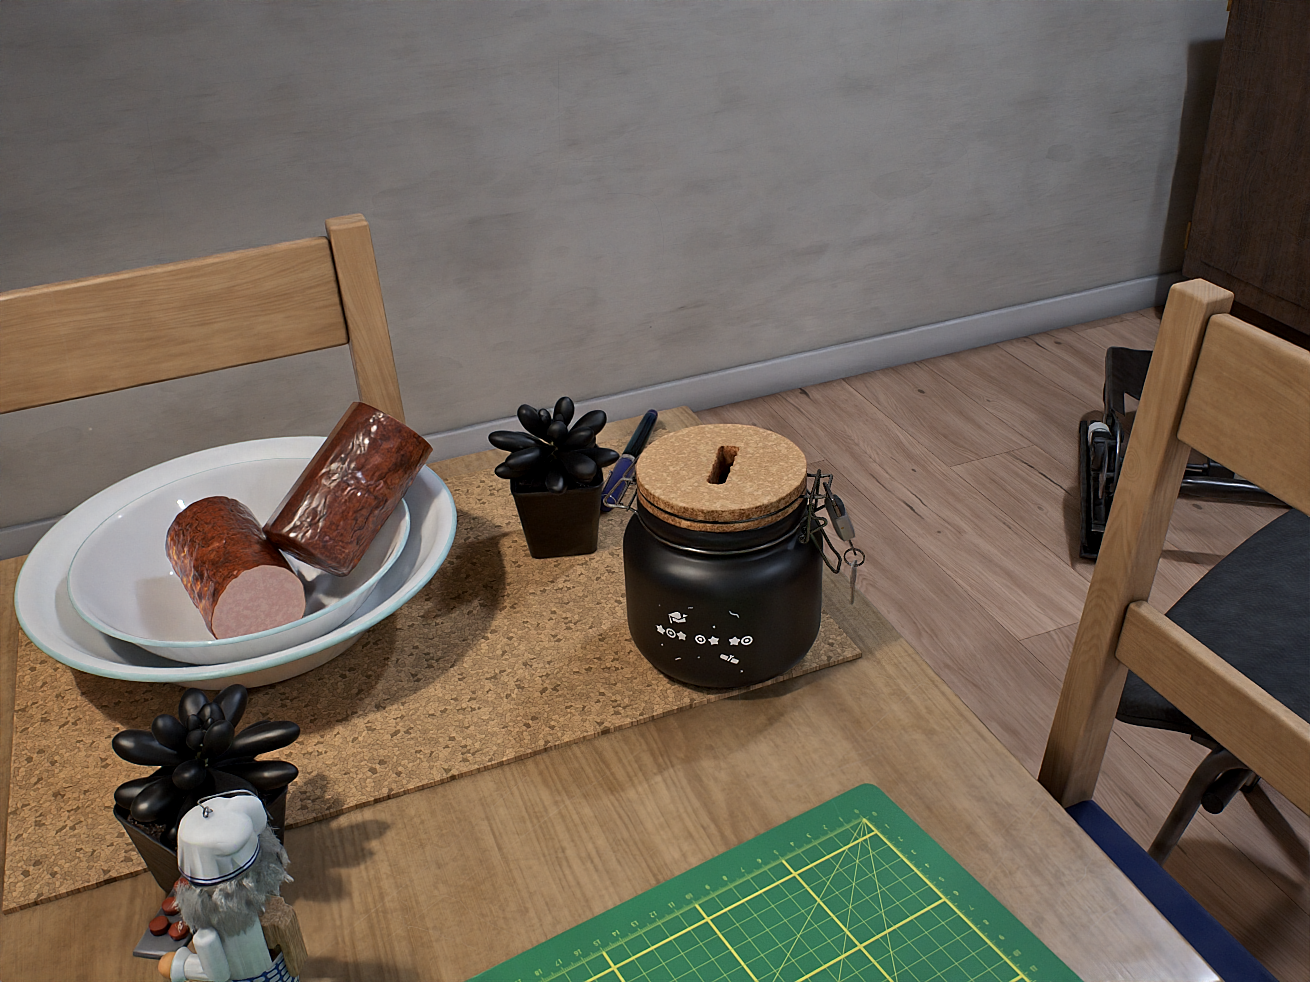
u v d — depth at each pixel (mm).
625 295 2446
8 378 957
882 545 2172
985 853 620
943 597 2038
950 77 2481
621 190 2340
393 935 595
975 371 2715
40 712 740
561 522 832
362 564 815
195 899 481
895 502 2286
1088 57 2576
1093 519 2116
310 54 2032
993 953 568
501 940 590
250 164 2078
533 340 2419
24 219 1993
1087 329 2867
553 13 2142
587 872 622
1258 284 2547
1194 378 826
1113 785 1671
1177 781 1671
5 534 2209
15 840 654
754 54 2309
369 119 2114
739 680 710
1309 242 2407
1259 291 2552
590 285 2408
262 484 854
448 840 644
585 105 2238
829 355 2677
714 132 2353
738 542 672
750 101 2350
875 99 2443
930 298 2719
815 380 2695
